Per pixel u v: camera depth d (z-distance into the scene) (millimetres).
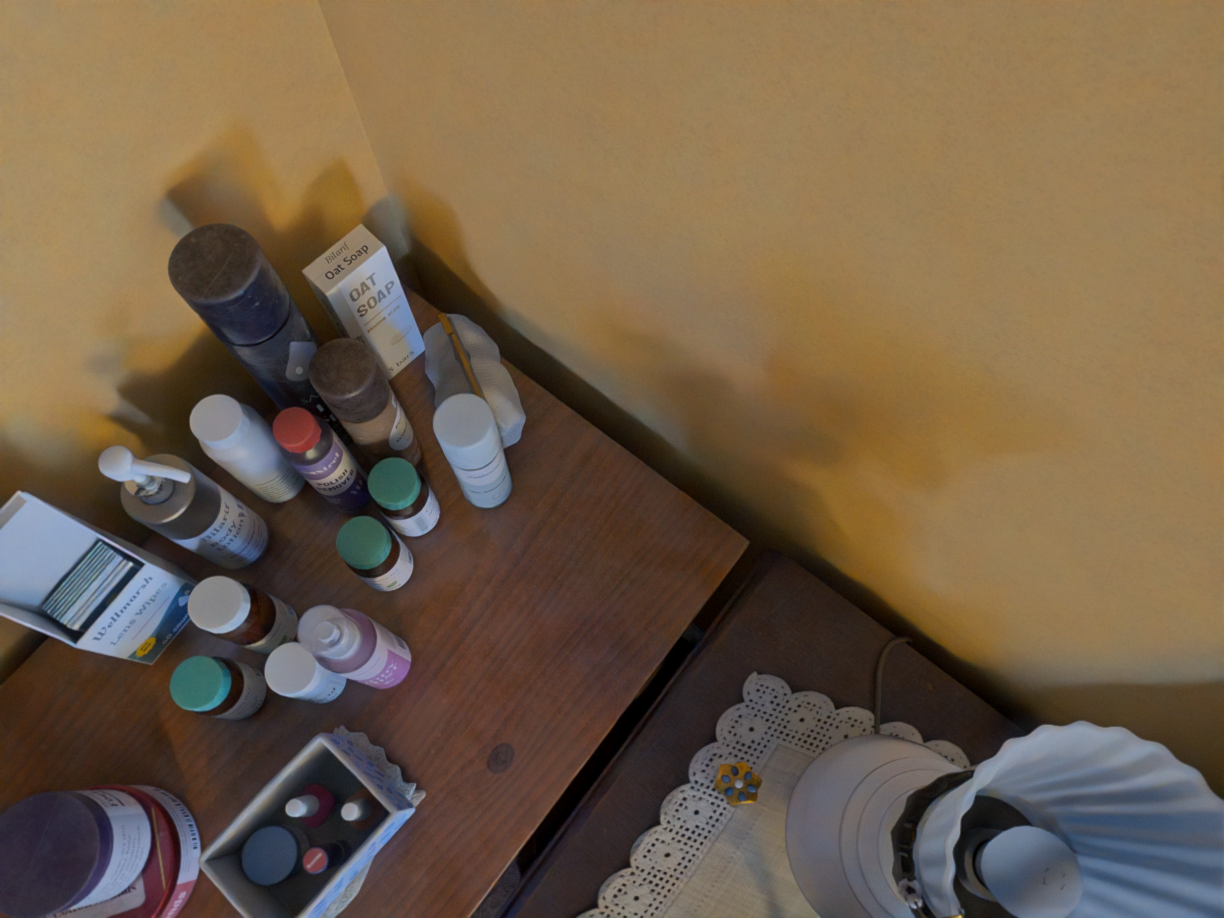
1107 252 367
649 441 929
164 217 650
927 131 379
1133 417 433
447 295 987
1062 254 383
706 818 769
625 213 596
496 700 802
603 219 622
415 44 601
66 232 589
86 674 801
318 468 727
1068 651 677
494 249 794
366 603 828
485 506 849
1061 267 389
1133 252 359
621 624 827
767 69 410
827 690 807
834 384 593
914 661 817
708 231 548
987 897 494
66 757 779
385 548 740
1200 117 300
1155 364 397
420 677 807
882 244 453
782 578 839
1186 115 302
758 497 850
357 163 794
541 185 642
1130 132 320
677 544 852
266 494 827
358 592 831
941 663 880
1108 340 404
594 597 834
